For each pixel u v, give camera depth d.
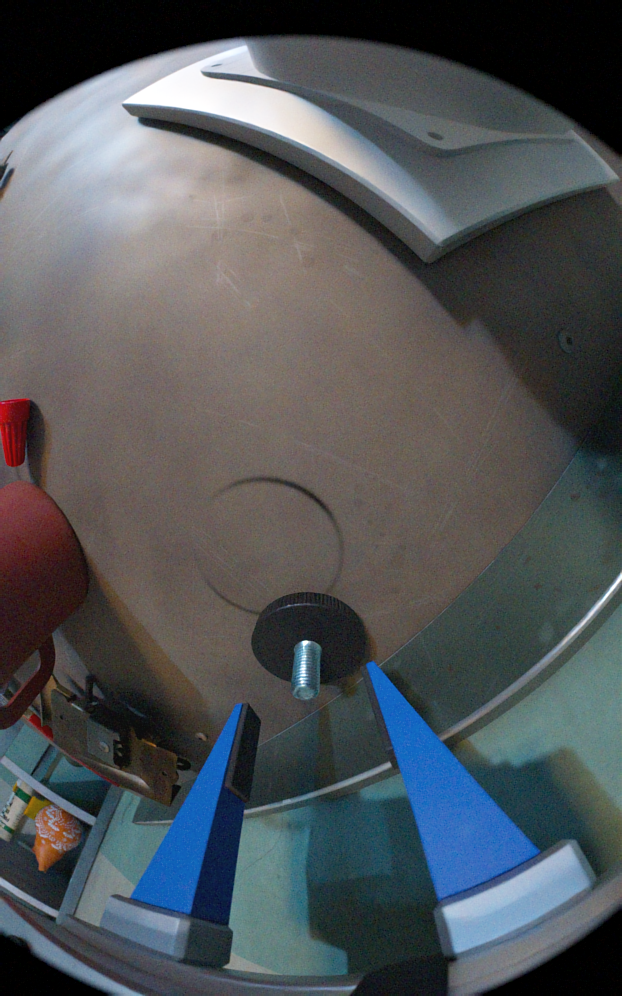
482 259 0.057
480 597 0.094
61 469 0.100
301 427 0.088
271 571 0.109
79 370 0.083
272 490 0.097
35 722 0.196
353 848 0.073
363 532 0.100
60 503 0.106
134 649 0.136
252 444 0.091
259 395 0.085
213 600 0.117
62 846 0.328
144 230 0.060
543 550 0.077
